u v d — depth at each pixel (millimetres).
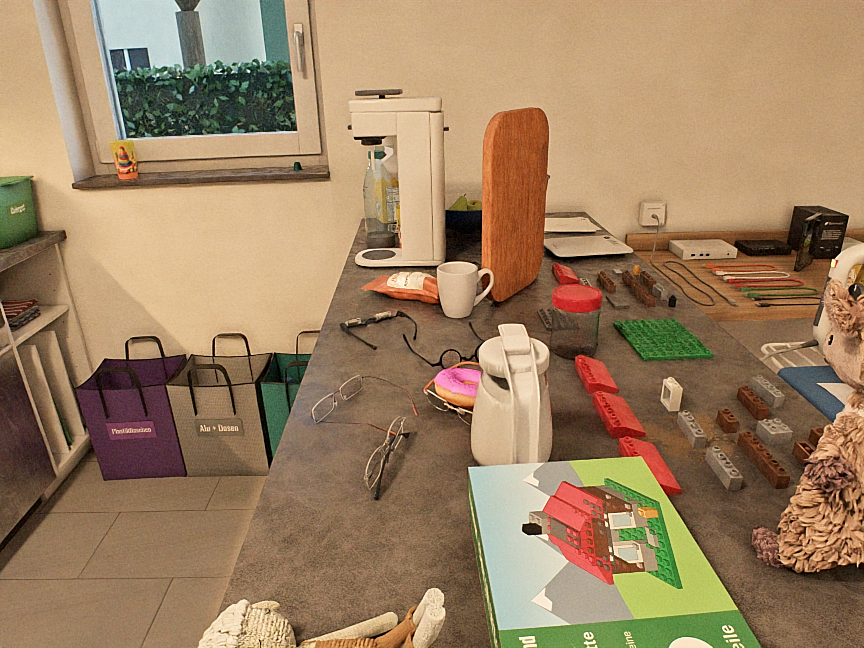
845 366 519
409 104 1388
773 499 687
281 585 593
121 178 2025
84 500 2083
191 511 2021
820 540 547
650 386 944
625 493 586
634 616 452
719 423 835
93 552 1847
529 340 736
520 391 655
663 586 478
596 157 2029
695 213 2114
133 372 2008
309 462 784
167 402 2070
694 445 785
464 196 1988
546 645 432
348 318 1242
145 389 2048
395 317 1240
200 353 2291
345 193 2060
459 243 1754
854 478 526
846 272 1022
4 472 1772
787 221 2133
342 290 1403
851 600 549
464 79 1921
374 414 891
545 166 1327
